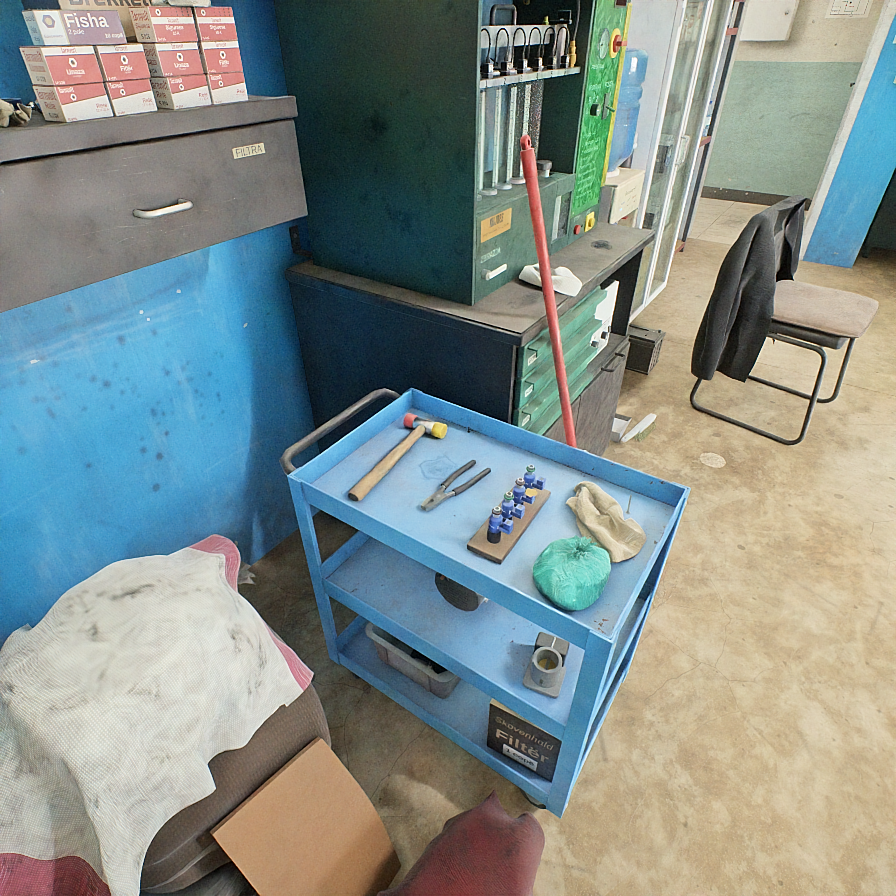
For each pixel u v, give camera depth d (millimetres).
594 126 1476
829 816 1265
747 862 1198
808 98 4867
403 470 1179
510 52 1286
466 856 1045
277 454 1795
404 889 1014
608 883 1171
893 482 2173
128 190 866
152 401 1370
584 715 920
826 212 3957
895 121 3530
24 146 742
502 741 1231
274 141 1046
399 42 1050
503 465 1189
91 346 1208
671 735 1413
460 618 1221
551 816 1271
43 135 755
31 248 787
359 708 1477
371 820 1126
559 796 1118
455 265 1232
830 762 1357
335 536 1975
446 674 1420
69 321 1155
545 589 886
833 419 2520
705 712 1459
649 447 2369
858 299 2256
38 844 754
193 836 878
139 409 1349
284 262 1560
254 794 921
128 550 1457
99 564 1401
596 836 1239
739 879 1174
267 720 952
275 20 1302
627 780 1330
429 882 1017
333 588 1242
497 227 1238
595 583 882
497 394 1272
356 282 1387
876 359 2959
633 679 1534
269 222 1097
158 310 1305
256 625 966
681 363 2947
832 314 2149
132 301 1248
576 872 1187
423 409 1354
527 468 1048
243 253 1441
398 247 1297
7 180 739
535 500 1080
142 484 1425
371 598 1266
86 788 709
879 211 4021
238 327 1506
